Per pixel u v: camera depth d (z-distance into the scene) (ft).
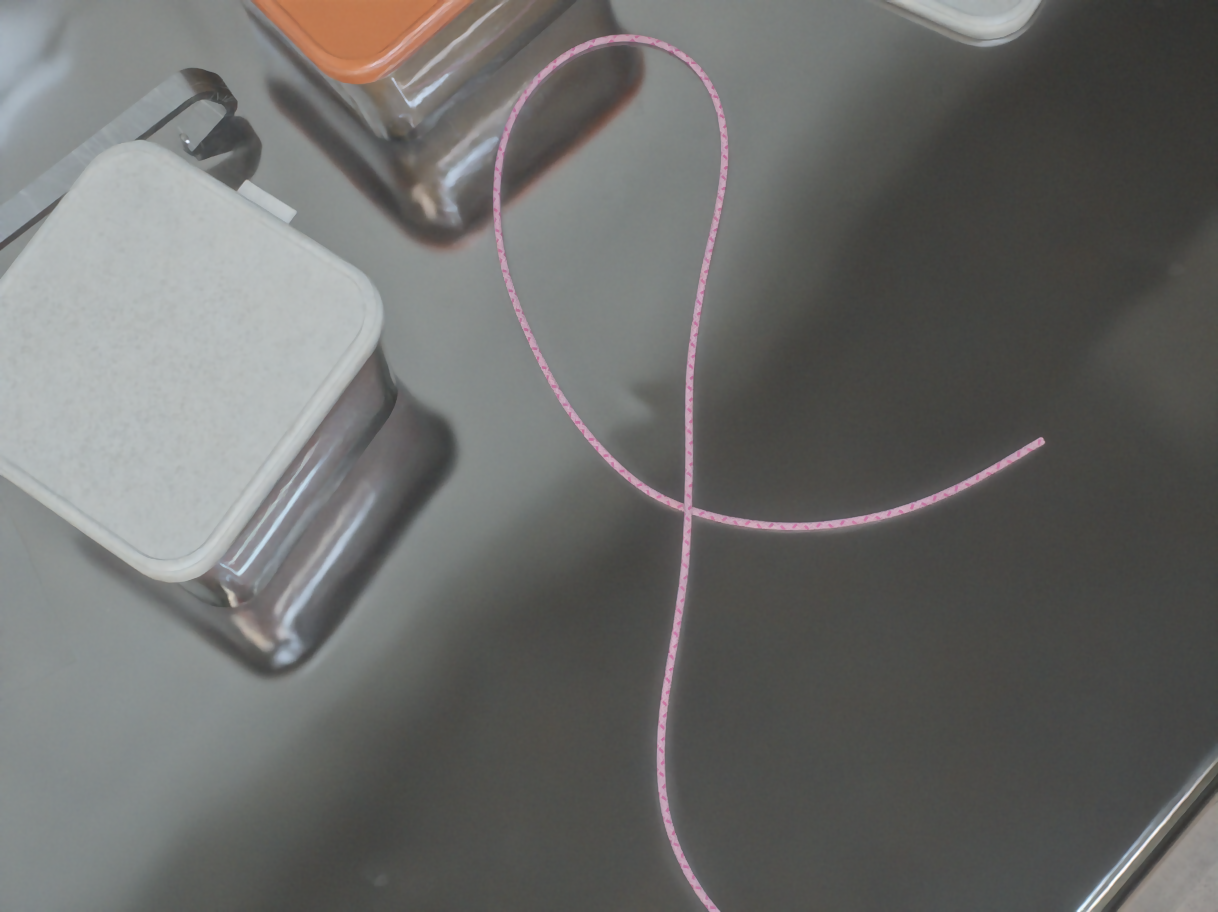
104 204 3.202
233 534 3.049
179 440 3.086
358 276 3.111
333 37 3.222
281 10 3.243
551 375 3.334
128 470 3.085
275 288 3.128
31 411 3.130
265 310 3.121
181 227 3.174
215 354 3.113
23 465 3.109
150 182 3.201
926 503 3.200
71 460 3.101
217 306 3.133
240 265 3.145
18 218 3.434
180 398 3.103
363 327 3.089
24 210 3.435
